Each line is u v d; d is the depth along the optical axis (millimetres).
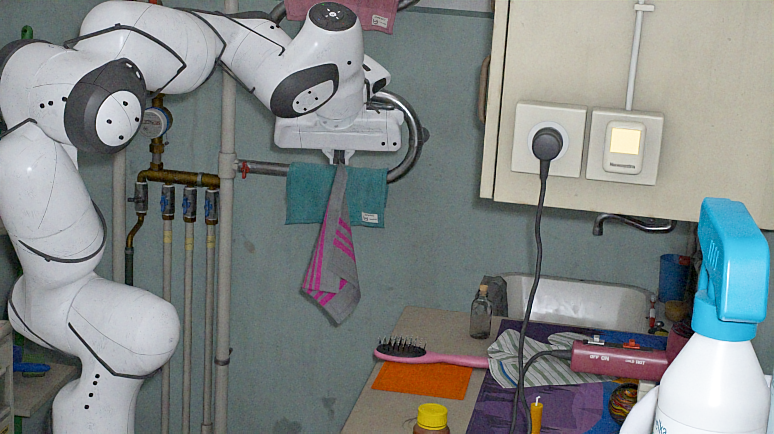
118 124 1615
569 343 2495
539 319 3209
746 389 727
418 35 3151
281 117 1977
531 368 2435
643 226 2883
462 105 3177
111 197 3400
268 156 3297
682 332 1848
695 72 1615
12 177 1629
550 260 3240
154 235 3407
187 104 3298
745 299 697
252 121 3280
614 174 1631
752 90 1609
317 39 1937
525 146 1641
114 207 3330
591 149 1628
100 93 1597
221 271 3302
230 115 3192
